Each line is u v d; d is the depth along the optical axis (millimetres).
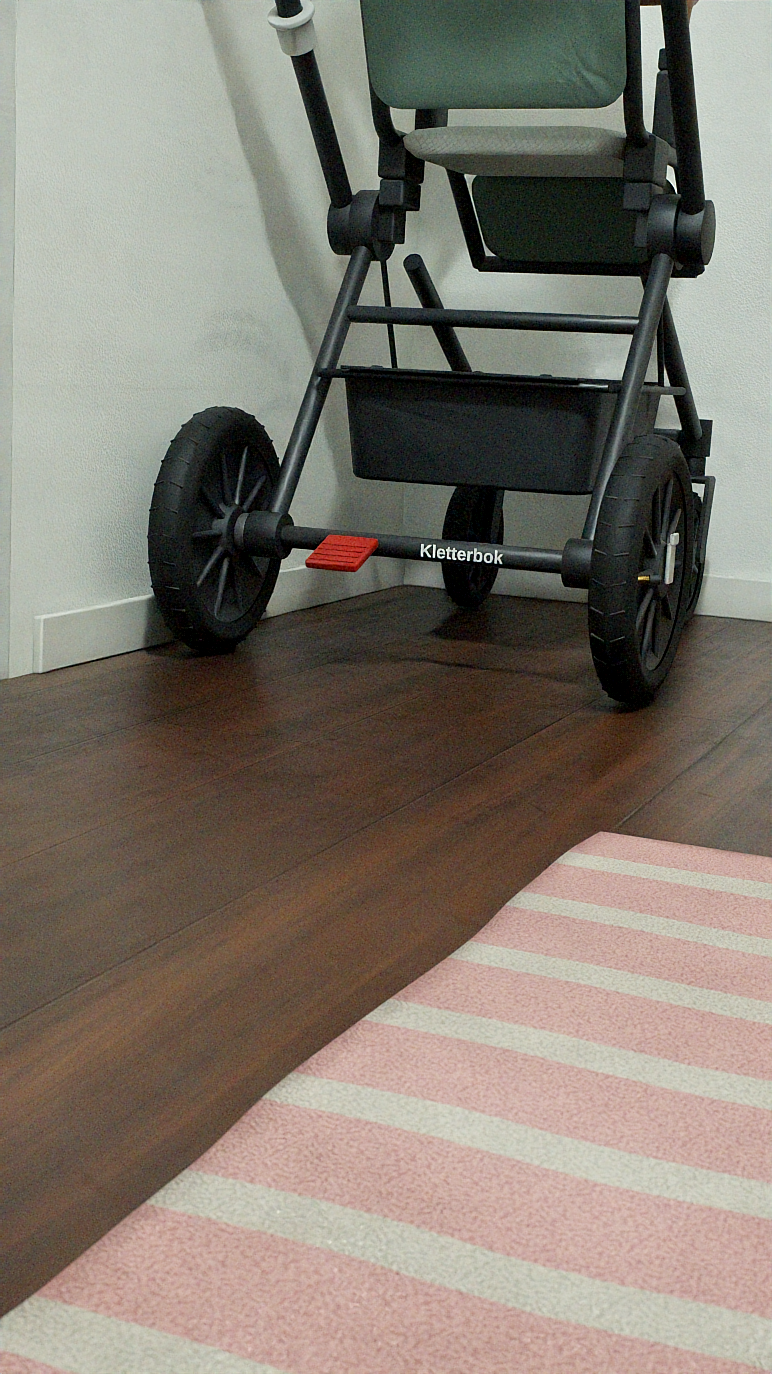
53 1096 796
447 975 953
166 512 1875
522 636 2278
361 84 2421
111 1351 578
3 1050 845
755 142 2468
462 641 2208
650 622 1813
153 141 1936
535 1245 670
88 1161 734
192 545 1937
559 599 2659
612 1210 703
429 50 1963
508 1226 682
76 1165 730
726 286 2511
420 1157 732
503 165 2129
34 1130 761
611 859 1201
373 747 1563
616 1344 606
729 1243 682
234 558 2012
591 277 2582
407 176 2100
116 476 1944
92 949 995
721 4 2459
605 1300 635
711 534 2570
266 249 2214
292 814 1316
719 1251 675
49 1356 573
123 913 1061
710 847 1286
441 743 1595
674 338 2192
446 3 1928
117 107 1862
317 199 2334
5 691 1728
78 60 1786
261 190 2184
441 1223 679
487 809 1362
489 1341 602
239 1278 627
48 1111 781
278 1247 651
